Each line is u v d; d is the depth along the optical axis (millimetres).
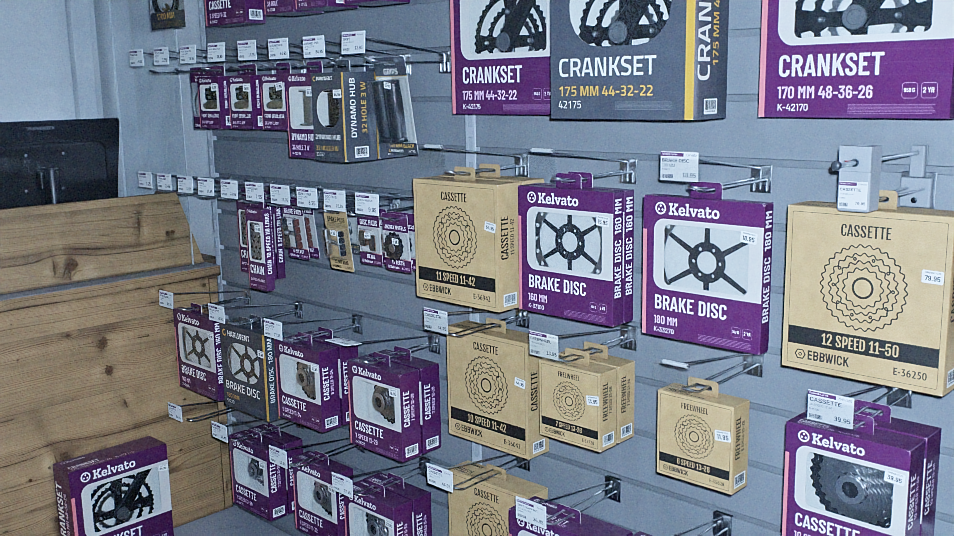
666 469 1510
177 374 2655
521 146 1858
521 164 1861
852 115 1296
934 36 1210
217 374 2464
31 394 2374
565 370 1635
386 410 2010
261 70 2336
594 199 1531
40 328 2371
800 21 1355
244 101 2170
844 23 1291
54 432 2426
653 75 1398
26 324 2346
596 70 1467
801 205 1297
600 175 1618
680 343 1670
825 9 1346
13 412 2348
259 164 2489
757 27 1488
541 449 1838
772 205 1345
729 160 1568
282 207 2199
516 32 1701
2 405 2327
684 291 1440
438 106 2001
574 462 1898
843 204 1208
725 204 1371
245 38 2451
